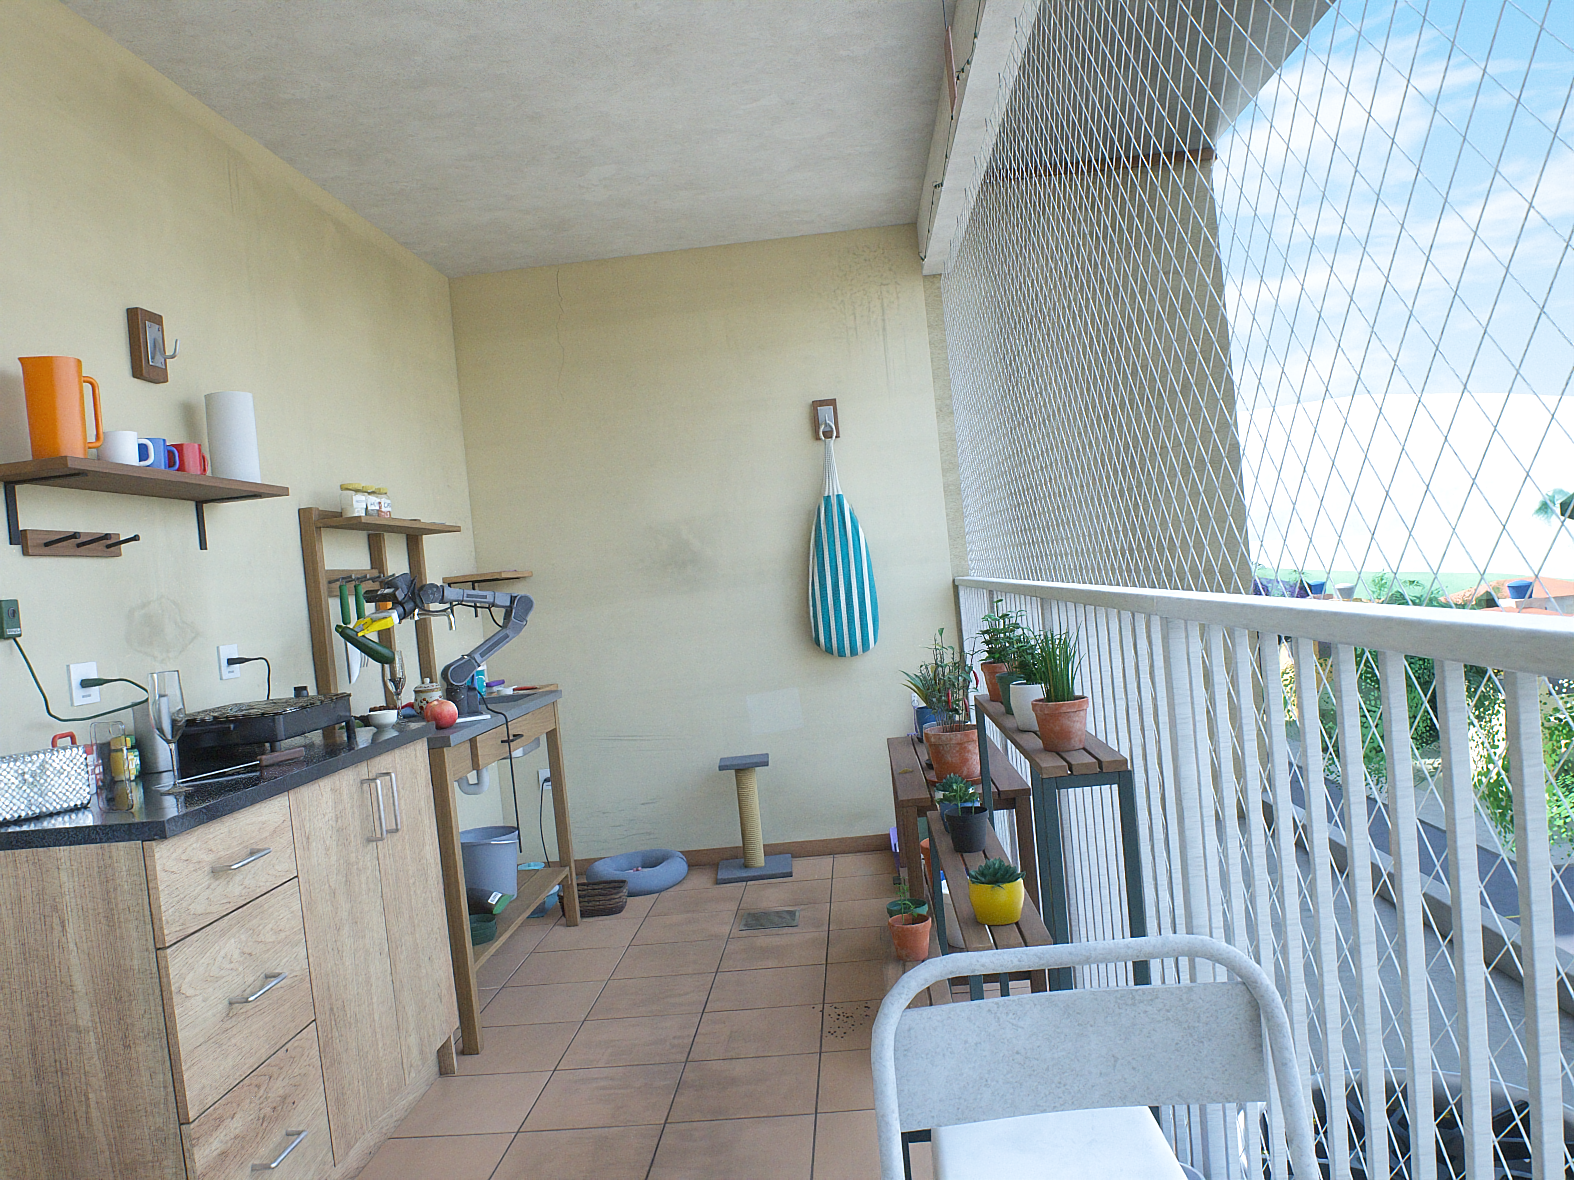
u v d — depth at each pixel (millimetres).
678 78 3252
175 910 1833
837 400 4925
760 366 4940
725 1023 3178
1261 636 1281
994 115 3163
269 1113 2042
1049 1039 1169
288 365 3448
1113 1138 1526
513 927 3546
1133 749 1979
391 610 3320
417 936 2795
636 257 4958
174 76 2893
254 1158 1975
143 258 2735
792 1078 2783
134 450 2395
